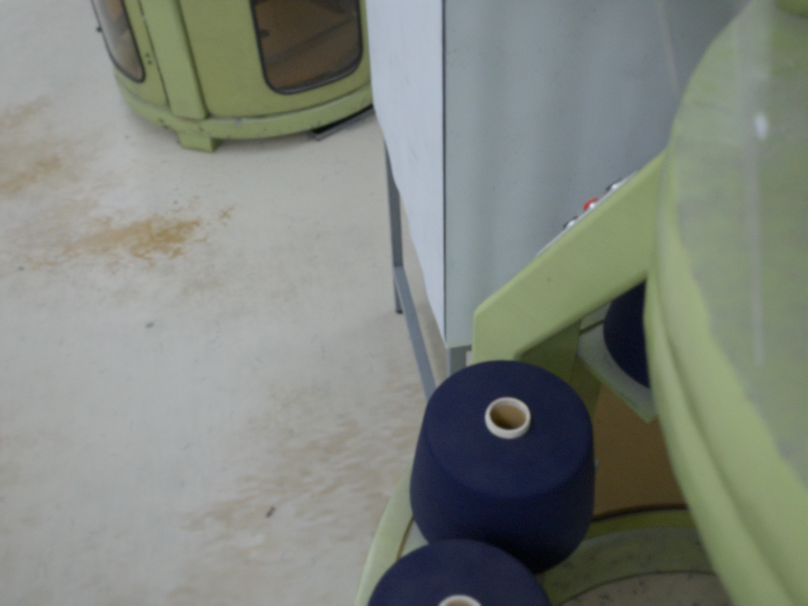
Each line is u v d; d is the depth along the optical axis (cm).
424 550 73.9
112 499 207.9
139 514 204.5
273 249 274.6
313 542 196.9
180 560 195.1
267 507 204.3
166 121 313.5
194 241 279.4
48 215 293.4
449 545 74.2
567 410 84.2
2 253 279.4
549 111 109.5
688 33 104.4
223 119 305.9
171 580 191.5
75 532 201.7
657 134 115.6
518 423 87.0
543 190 119.7
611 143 115.4
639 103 110.9
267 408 226.6
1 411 230.0
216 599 187.7
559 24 100.2
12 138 330.8
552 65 104.3
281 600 186.8
